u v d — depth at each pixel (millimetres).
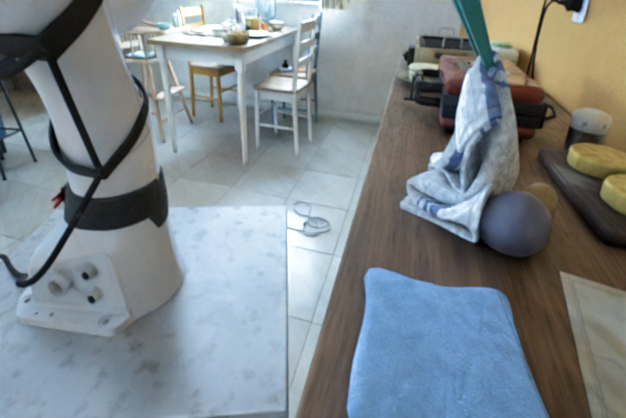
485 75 382
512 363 265
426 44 1305
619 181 467
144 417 368
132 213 439
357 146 3275
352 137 3463
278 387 400
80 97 367
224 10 3864
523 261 388
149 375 407
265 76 3996
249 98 4148
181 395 389
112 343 440
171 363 420
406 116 805
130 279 455
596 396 260
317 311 1619
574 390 265
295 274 1818
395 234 422
